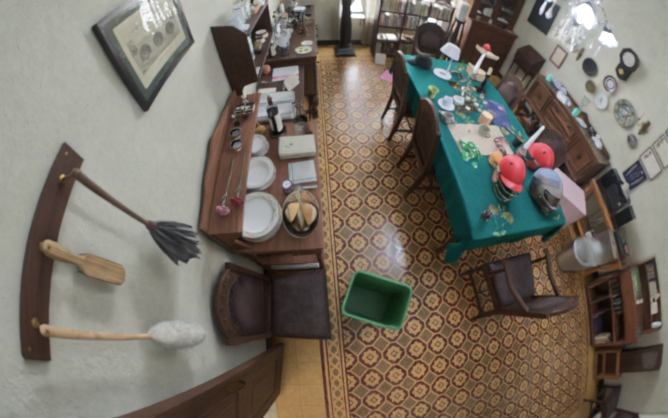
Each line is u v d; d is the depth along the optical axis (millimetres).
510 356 1510
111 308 342
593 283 1563
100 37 237
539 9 1704
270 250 1142
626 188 1141
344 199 2165
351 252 1958
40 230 168
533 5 1787
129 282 428
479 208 1317
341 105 2710
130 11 293
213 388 527
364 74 3031
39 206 168
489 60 3097
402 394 1449
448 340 1631
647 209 904
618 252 1215
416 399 1421
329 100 2749
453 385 1452
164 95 588
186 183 777
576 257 1502
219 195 943
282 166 1353
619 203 1227
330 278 1863
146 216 535
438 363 1551
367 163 2340
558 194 1130
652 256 781
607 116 1342
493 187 1388
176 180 707
